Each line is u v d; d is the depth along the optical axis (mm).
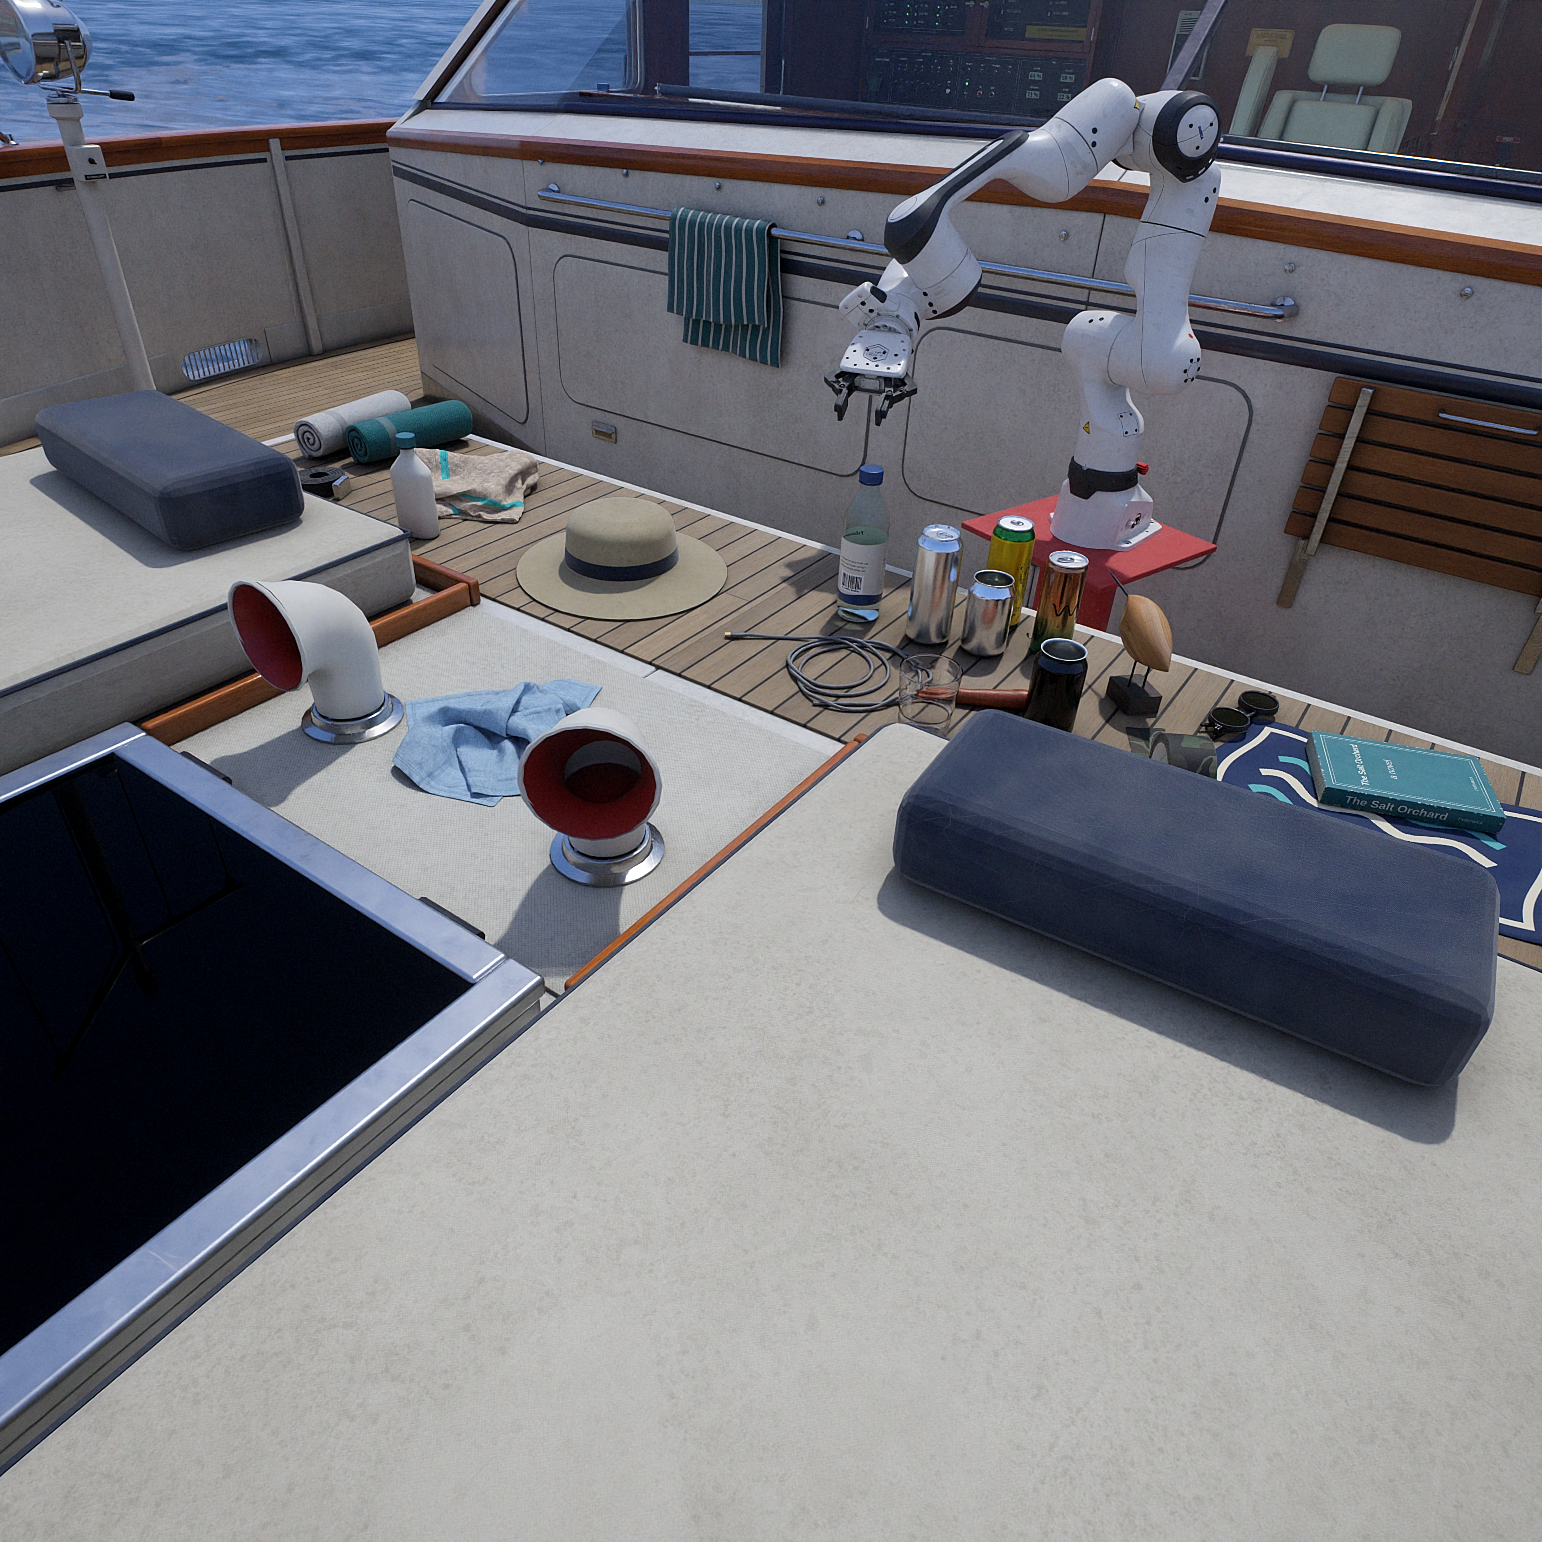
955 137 2531
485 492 1892
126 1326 694
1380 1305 665
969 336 2555
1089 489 1953
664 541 1678
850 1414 602
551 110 3180
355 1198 699
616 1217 694
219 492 1456
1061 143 1627
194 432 1574
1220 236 2168
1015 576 1582
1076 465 1958
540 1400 602
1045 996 865
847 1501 567
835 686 1472
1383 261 2033
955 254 1666
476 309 3668
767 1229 691
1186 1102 785
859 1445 589
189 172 4145
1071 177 1649
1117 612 2663
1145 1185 728
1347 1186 733
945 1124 762
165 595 1370
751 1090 779
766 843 1010
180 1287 720
